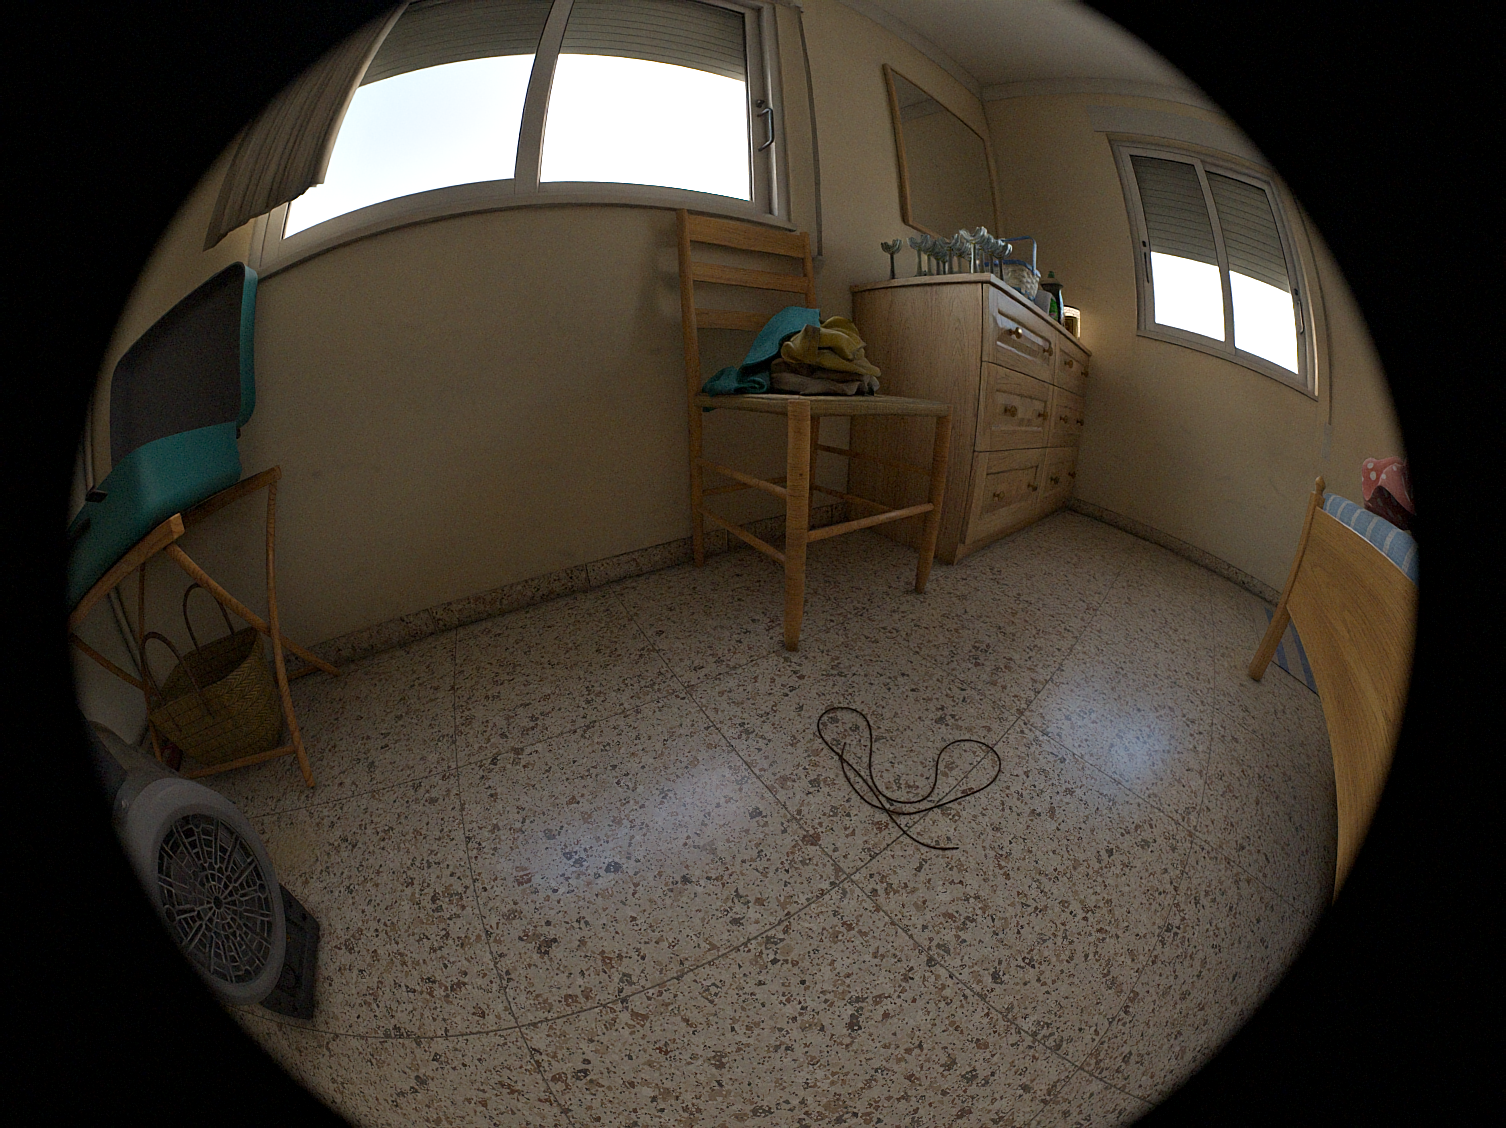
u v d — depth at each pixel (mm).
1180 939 141
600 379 816
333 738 481
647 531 1032
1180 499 1091
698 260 798
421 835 374
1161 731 453
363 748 482
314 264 327
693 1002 248
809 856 405
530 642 793
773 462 1157
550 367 746
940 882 350
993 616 837
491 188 487
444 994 192
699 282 827
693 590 983
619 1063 176
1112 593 897
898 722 589
